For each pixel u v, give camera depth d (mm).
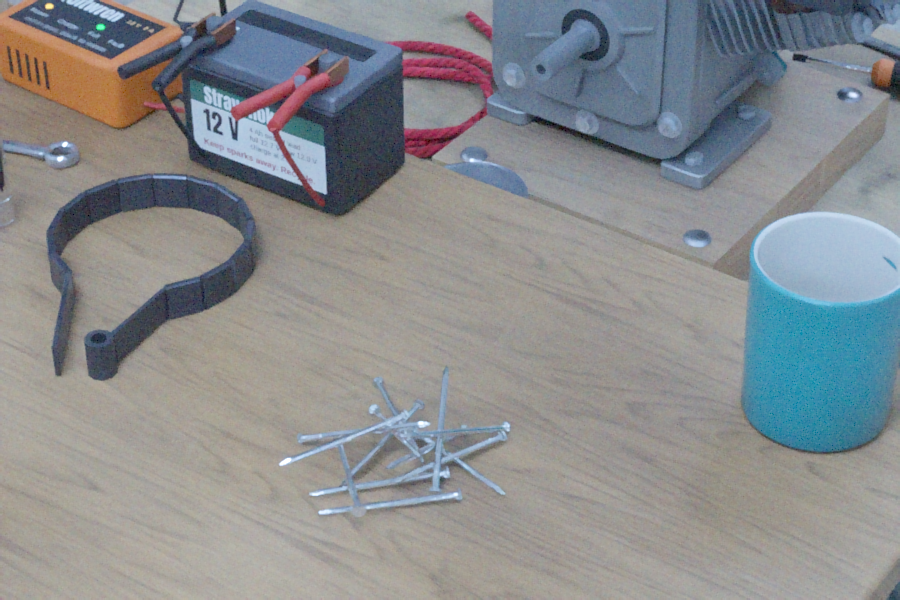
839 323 1032
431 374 1139
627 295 1194
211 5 1912
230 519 1049
